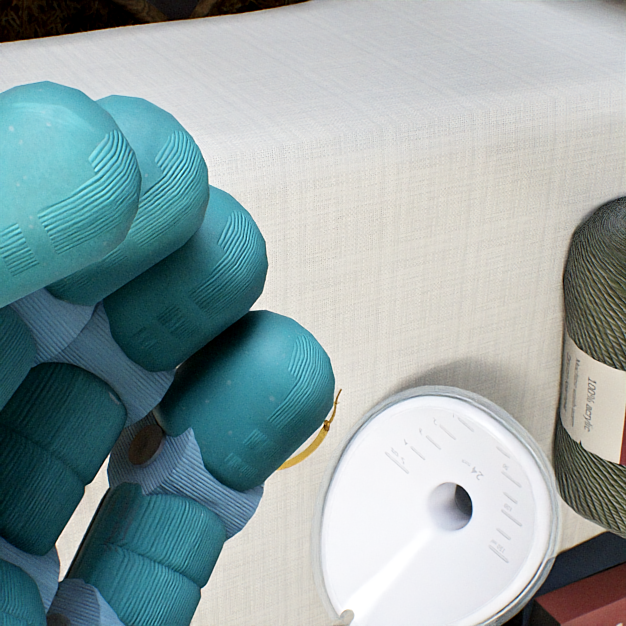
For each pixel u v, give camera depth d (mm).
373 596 521
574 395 571
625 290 511
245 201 453
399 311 524
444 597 510
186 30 597
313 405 129
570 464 590
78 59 548
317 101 497
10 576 107
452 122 493
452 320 545
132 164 86
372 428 529
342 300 503
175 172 103
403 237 505
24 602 106
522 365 587
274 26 607
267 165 454
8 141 81
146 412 125
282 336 129
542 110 517
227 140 454
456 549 521
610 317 522
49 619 122
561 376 608
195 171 105
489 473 512
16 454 113
